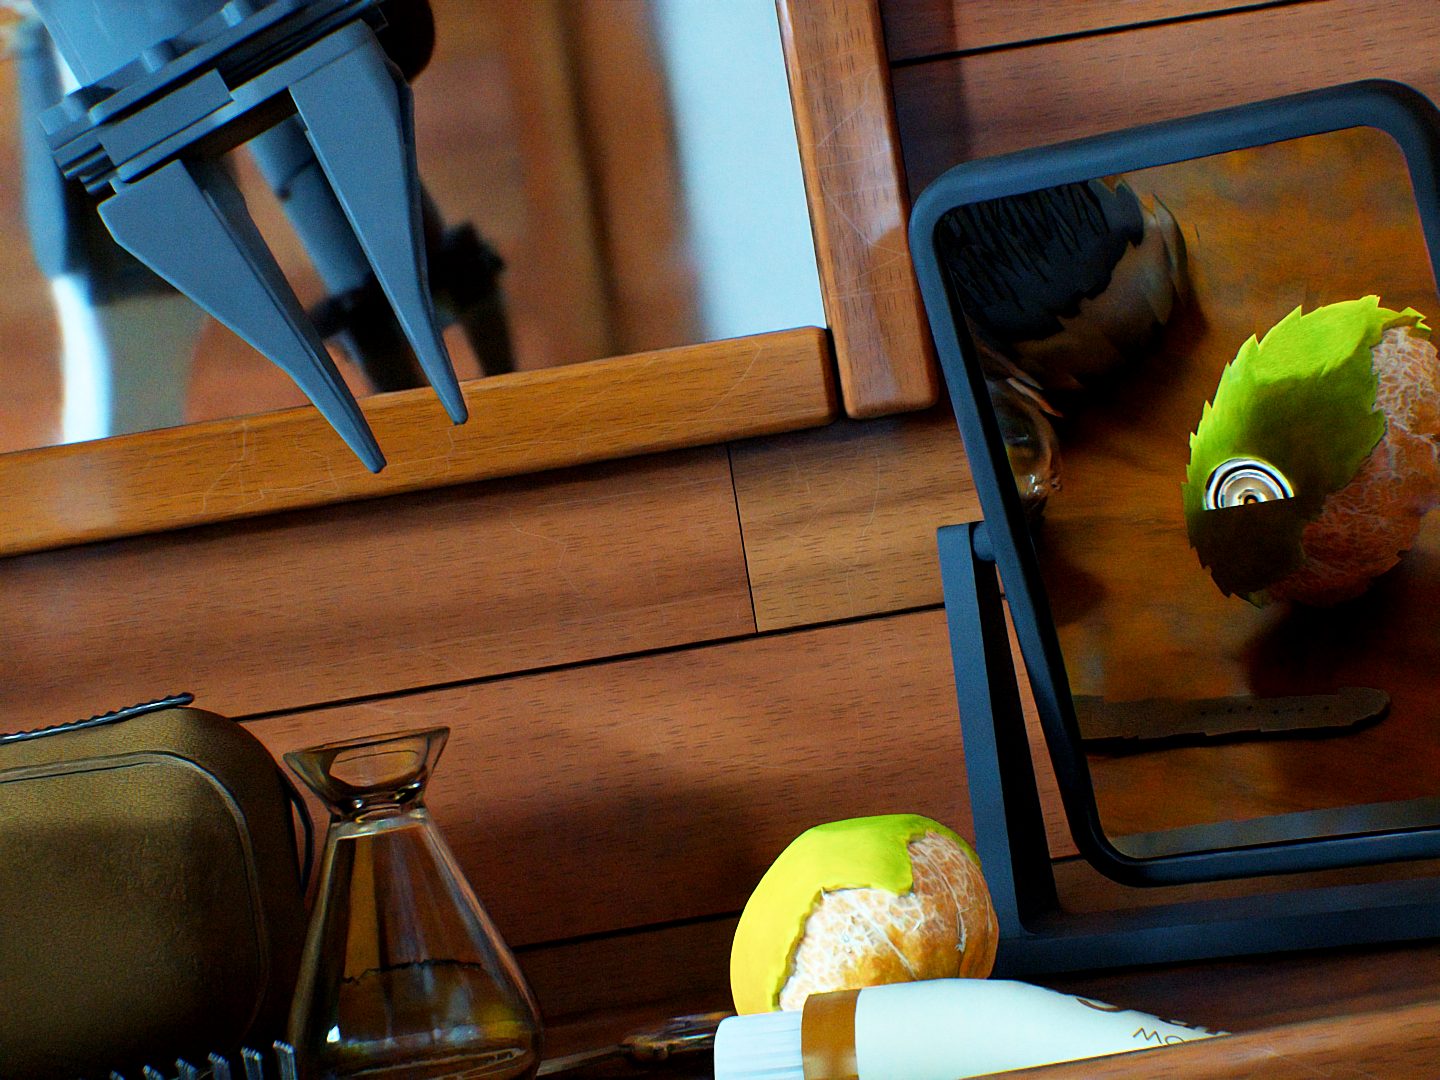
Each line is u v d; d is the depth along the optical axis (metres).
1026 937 1.155
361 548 1.251
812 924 0.973
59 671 1.247
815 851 0.983
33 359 1.235
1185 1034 0.886
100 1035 1.112
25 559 1.247
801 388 1.234
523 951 1.254
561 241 1.241
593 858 1.255
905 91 1.256
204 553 1.249
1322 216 1.085
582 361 1.236
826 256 1.235
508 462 1.231
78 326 1.236
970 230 1.130
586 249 1.241
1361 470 1.110
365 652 1.251
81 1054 1.113
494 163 1.240
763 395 1.234
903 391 1.235
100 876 1.114
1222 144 1.084
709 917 1.262
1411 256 1.078
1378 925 1.092
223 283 0.811
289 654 1.250
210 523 1.232
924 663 1.258
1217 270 1.105
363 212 0.811
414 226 0.813
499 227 1.240
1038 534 1.159
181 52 0.821
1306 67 1.260
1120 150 1.098
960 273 1.136
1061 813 1.260
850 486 1.256
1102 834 1.181
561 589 1.253
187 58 0.807
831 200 1.234
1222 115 1.086
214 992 1.118
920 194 1.133
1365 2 1.261
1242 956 1.124
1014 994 0.892
